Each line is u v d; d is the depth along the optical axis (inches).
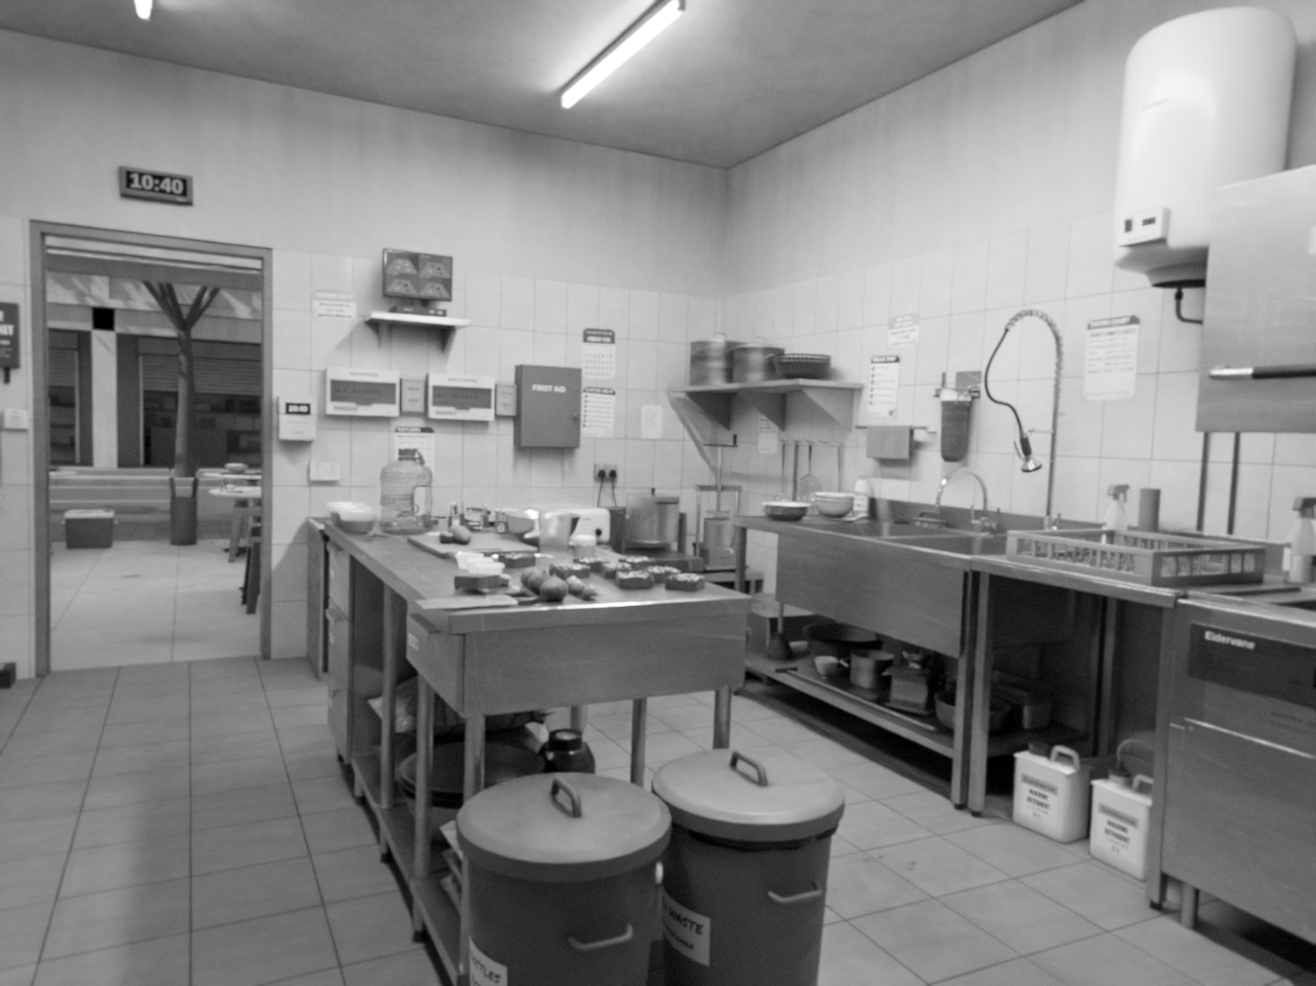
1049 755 120.32
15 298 166.93
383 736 102.57
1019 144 149.11
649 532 205.94
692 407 229.71
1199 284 117.41
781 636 172.40
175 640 204.47
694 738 149.12
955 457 156.09
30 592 171.17
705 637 79.93
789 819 64.22
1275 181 87.54
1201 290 122.42
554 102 186.90
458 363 202.83
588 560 92.60
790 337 205.03
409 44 161.61
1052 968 87.69
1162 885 99.00
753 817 64.03
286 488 189.07
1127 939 93.46
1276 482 114.14
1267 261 88.08
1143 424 129.58
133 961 84.16
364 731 118.79
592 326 216.21
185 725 148.12
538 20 150.25
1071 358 139.98
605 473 218.00
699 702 169.27
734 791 67.65
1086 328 137.71
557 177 209.94
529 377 204.36
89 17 157.02
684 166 223.97
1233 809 90.43
